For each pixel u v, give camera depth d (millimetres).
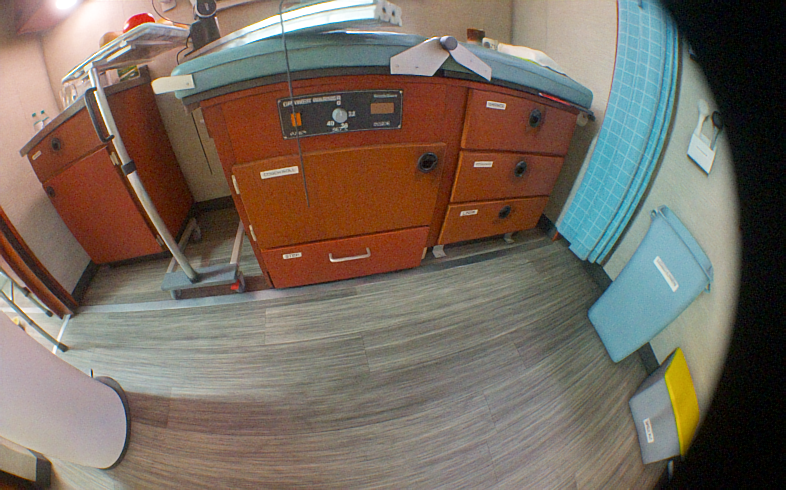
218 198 1333
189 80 368
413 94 488
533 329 649
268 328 794
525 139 556
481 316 733
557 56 552
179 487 382
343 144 568
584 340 545
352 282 910
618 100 298
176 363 696
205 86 390
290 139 538
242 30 365
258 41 393
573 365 500
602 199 488
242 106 469
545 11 453
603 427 283
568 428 356
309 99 477
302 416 573
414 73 414
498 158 603
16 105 361
